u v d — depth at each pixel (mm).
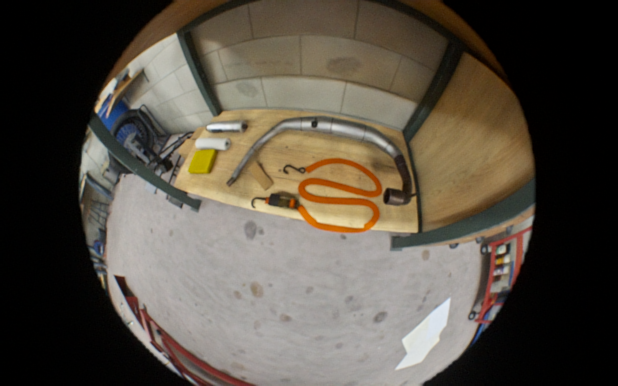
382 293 496
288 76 520
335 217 462
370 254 584
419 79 361
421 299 443
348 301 493
